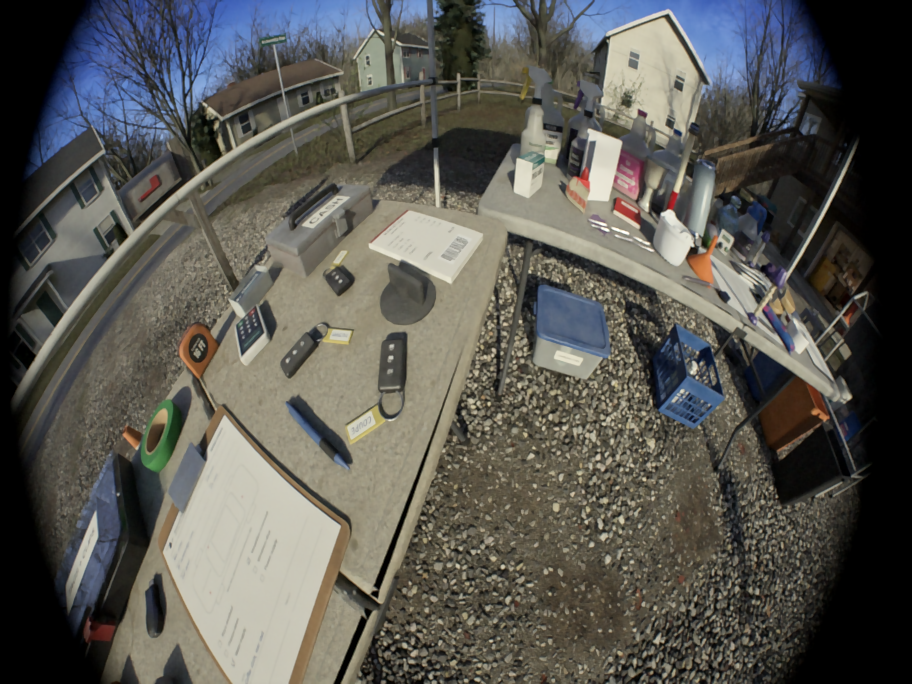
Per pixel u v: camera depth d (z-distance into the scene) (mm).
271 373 313
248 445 241
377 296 398
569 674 430
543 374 1166
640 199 715
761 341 296
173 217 980
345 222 494
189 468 196
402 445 257
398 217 538
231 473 215
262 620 129
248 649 106
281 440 254
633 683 335
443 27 12057
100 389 983
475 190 2489
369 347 337
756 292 391
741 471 618
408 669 500
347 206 498
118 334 1605
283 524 192
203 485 196
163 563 120
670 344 963
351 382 305
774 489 458
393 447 256
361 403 288
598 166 570
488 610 619
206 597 120
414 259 435
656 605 472
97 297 3487
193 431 243
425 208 580
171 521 154
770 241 3443
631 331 1292
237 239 2492
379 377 293
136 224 11506
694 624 356
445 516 825
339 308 387
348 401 289
